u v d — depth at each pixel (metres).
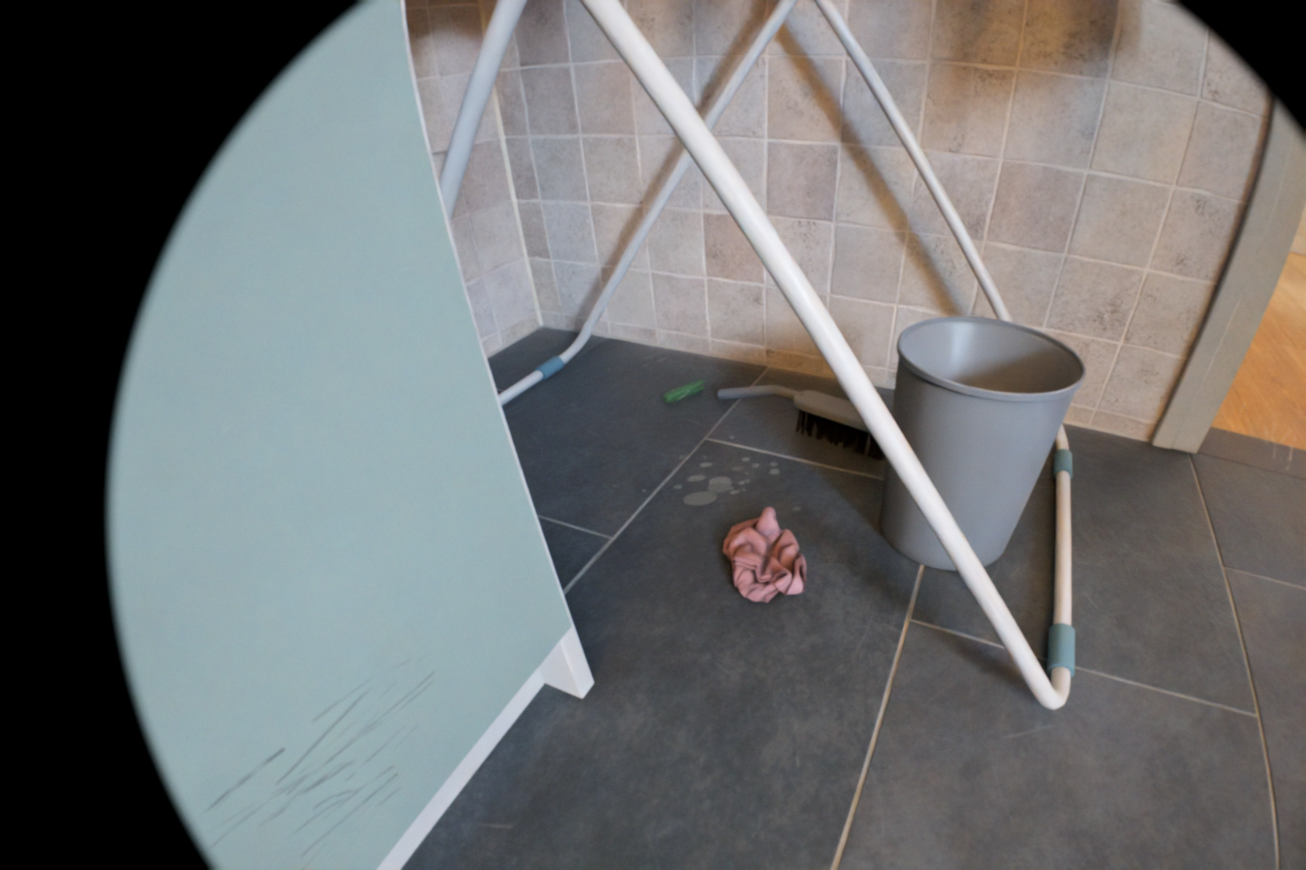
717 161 0.286
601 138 0.836
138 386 0.148
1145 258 0.672
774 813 0.412
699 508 0.681
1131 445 0.799
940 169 0.703
